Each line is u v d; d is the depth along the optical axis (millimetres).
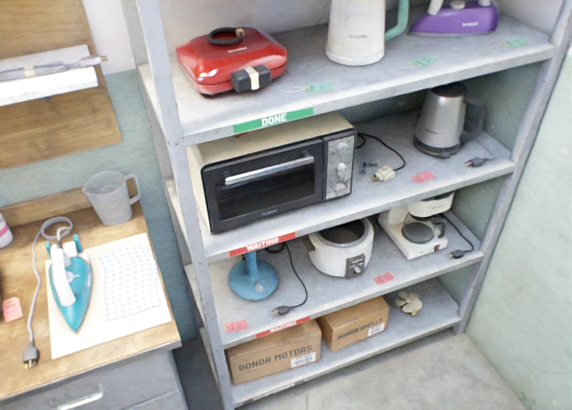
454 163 1647
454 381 2105
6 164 1459
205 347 2133
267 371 1998
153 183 1704
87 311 1333
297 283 1849
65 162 1541
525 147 1588
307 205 1525
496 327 2046
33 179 1538
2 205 1555
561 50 1375
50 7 1248
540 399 1909
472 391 2070
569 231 1559
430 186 1567
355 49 1298
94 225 1586
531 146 1610
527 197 1687
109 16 1326
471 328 2220
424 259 1910
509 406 2018
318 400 2068
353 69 1317
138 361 1290
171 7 1368
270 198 1486
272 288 1809
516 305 1891
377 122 1843
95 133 1498
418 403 2042
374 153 1705
